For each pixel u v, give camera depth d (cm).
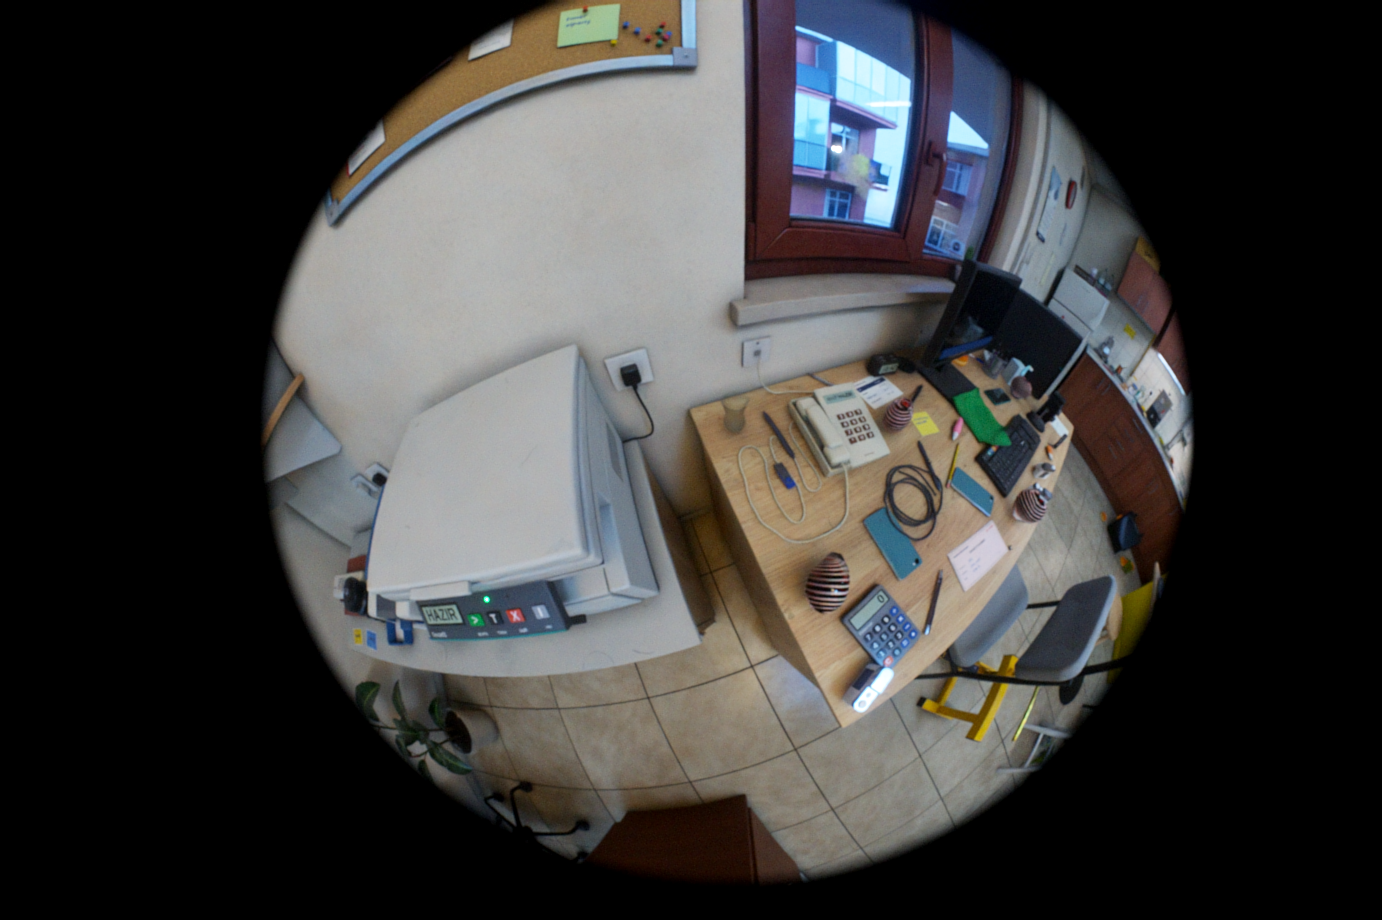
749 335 56.5
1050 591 66.8
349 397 18.8
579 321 39.3
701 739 57.6
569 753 44.1
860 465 53.2
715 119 21.8
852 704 22.7
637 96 16.0
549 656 30.6
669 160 25.4
